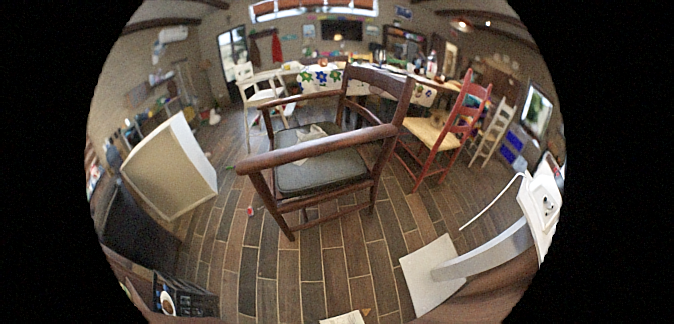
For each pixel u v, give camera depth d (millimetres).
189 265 484
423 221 775
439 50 2188
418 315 295
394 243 702
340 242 750
